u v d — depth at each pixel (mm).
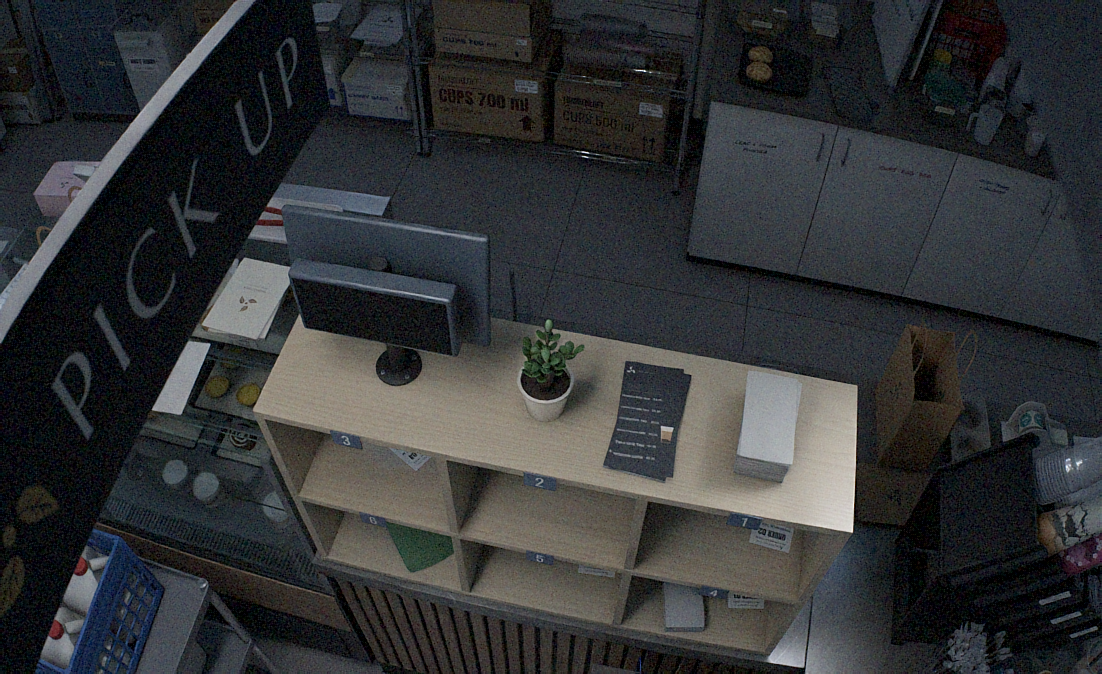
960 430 2039
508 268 3659
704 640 1762
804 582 1496
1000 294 3276
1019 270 3151
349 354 1503
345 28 4021
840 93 2906
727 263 3645
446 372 1480
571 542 1597
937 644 1731
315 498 1649
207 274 494
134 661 1751
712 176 3220
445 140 4172
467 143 4156
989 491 1511
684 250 3724
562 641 2002
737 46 3106
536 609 1813
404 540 1893
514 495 1657
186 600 1882
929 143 2818
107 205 382
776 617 1690
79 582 1642
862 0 3384
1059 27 161
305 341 1520
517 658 2180
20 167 4188
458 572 1755
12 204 4000
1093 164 144
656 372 1471
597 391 1456
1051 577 1414
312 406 1437
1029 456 1472
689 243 3542
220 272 509
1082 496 1469
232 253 520
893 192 3051
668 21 3747
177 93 424
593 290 3585
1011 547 1402
